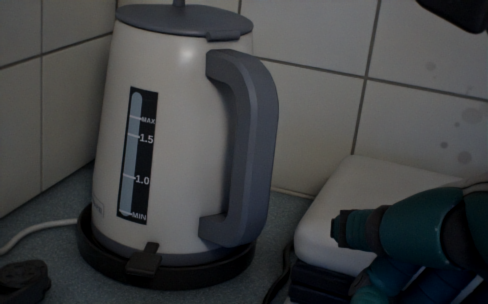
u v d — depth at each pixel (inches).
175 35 21.16
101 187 23.64
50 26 26.87
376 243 10.50
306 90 30.18
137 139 22.17
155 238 23.03
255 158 20.23
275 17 29.57
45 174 28.85
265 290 24.03
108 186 23.28
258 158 20.30
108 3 30.92
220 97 22.09
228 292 23.64
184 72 21.40
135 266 21.50
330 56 29.36
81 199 28.99
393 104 29.17
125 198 22.85
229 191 23.49
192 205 22.78
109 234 23.75
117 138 22.65
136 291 23.07
